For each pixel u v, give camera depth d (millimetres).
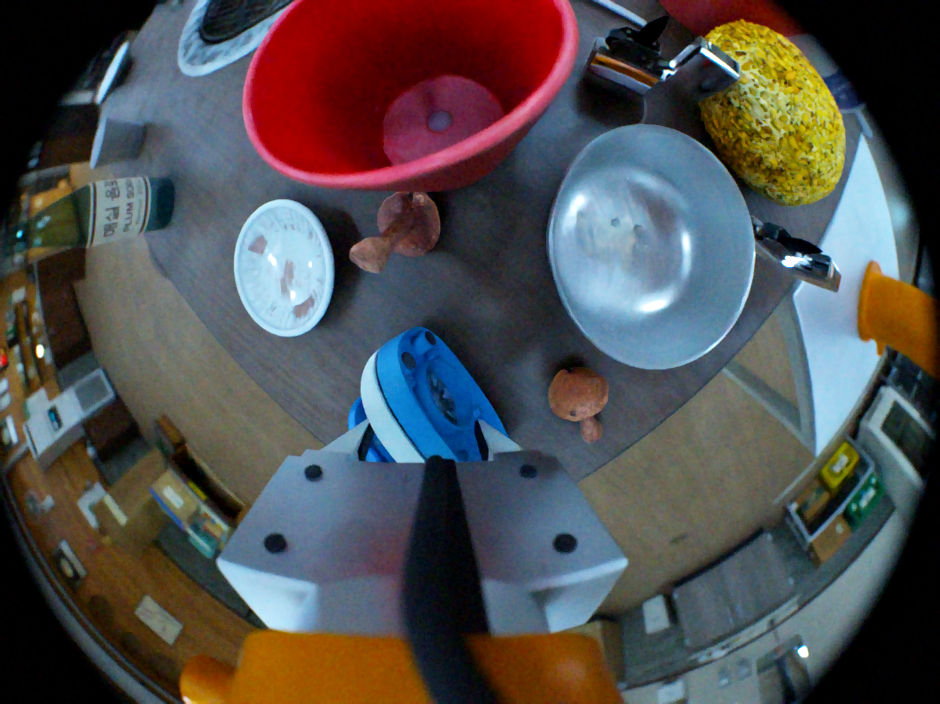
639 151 89
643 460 1047
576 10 70
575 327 162
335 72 72
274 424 1293
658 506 1161
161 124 112
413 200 138
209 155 135
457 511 61
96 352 1813
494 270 156
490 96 107
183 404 1469
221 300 192
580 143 117
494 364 180
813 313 136
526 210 139
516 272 154
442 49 81
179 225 165
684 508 1155
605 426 187
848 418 684
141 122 103
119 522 936
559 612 52
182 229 167
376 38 65
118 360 1597
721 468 1014
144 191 113
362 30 57
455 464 92
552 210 89
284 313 173
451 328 174
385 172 58
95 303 1371
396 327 179
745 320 135
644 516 1203
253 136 54
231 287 185
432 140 122
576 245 136
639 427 183
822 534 594
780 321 186
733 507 1125
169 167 138
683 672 897
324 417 223
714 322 101
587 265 140
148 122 106
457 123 116
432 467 72
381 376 127
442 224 149
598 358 167
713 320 102
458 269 158
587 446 196
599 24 73
